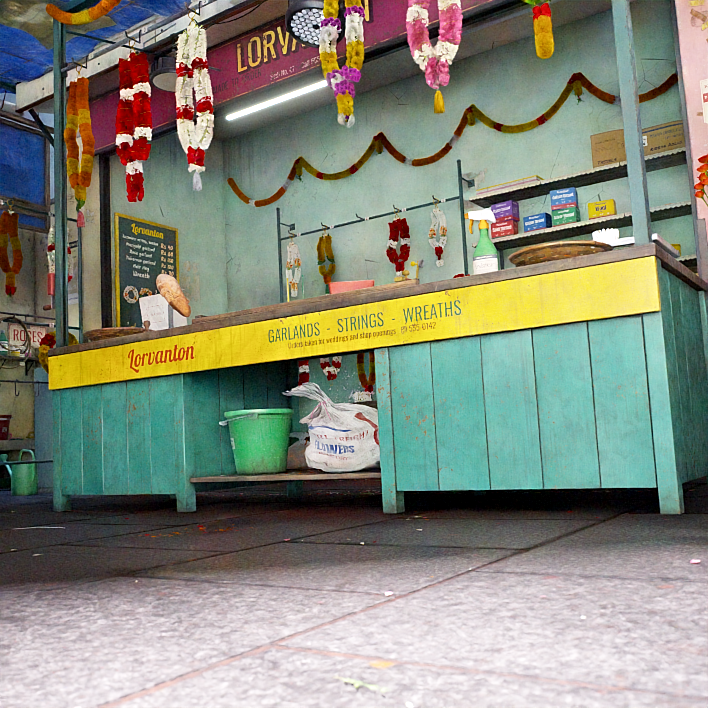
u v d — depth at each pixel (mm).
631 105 2206
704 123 3185
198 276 6219
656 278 2113
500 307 2356
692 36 3232
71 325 5346
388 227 5652
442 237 5138
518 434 2324
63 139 3697
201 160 3079
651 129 4460
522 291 2320
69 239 5418
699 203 3177
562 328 2270
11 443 6943
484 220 2514
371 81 5678
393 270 5606
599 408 2198
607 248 2356
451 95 5436
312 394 2882
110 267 5460
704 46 3203
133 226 5696
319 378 5906
